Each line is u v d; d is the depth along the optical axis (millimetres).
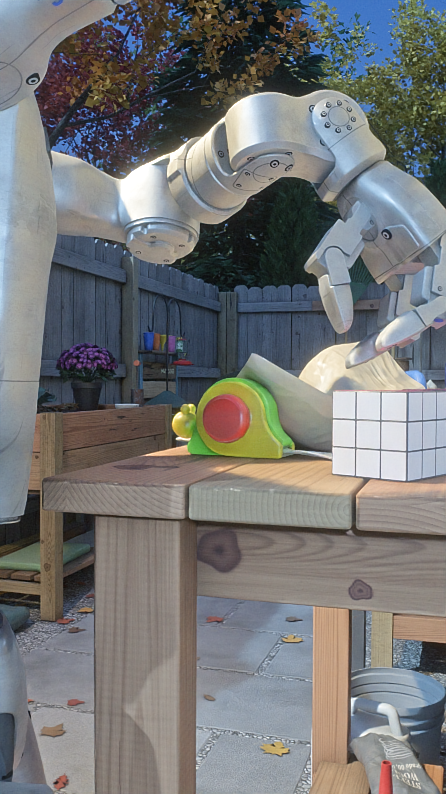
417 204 532
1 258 407
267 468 557
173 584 497
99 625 514
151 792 504
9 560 3145
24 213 414
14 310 414
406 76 20629
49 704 2180
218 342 7320
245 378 669
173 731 499
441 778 1245
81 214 637
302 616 3016
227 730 2025
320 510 443
